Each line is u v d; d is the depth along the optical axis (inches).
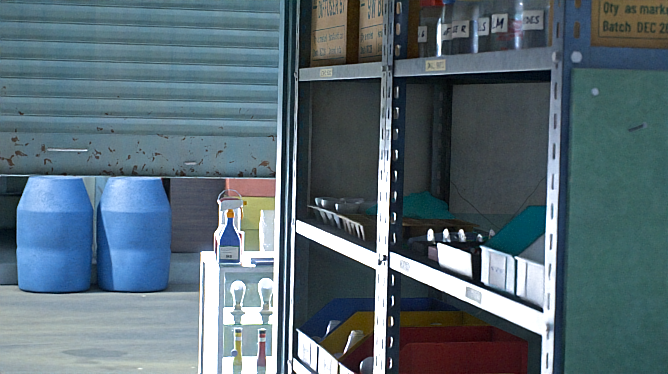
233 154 241.22
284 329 146.92
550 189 77.16
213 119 240.20
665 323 77.20
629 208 76.35
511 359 120.82
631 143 76.15
